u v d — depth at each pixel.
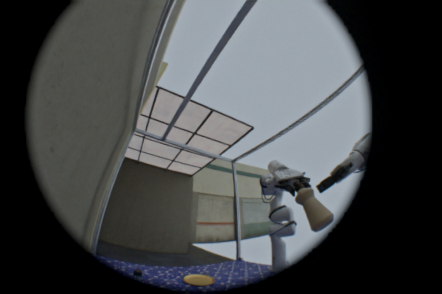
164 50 1.366
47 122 0.180
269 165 0.594
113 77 0.456
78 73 0.243
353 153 0.240
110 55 0.361
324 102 0.669
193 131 2.913
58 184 0.242
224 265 0.617
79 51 0.212
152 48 0.530
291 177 0.389
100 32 0.253
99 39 0.264
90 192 0.525
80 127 0.332
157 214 3.500
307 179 0.361
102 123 0.506
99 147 0.546
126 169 3.923
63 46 0.158
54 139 0.214
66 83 0.212
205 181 7.037
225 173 7.998
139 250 2.555
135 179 3.872
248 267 0.535
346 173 0.235
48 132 0.188
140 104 0.793
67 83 0.215
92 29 0.217
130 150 3.734
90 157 0.464
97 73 0.331
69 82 0.221
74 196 0.348
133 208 3.293
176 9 0.913
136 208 3.335
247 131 2.779
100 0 0.182
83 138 0.369
